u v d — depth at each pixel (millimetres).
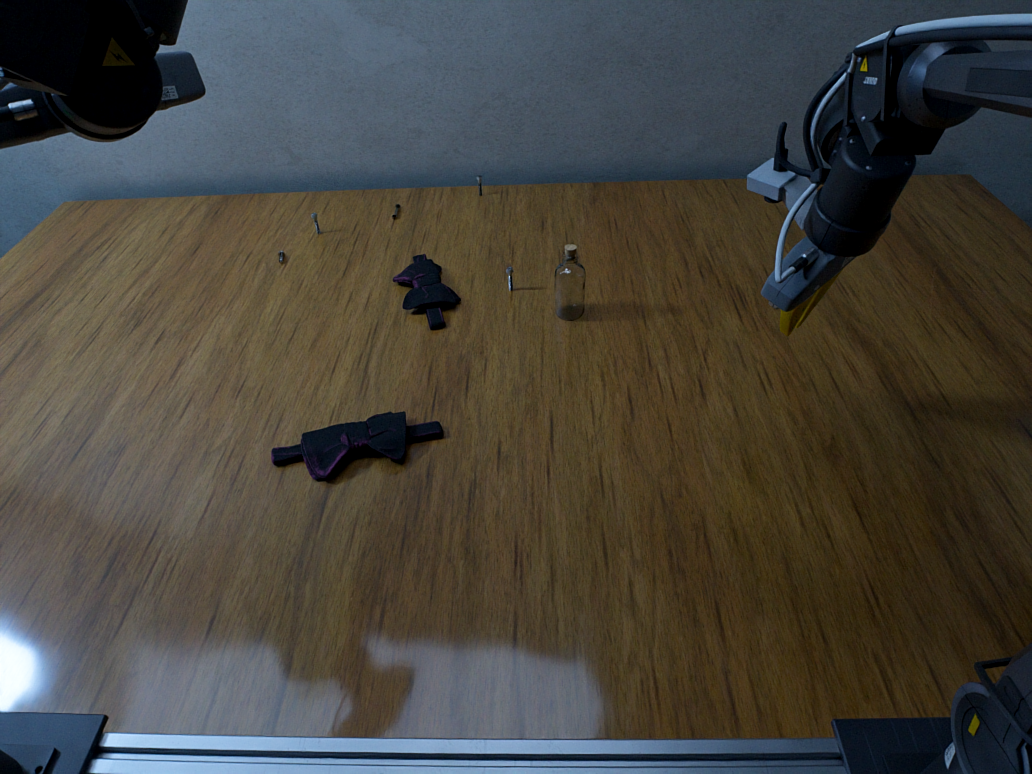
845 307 878
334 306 929
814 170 553
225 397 795
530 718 504
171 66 458
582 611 569
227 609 583
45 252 1085
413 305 898
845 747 445
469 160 1202
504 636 555
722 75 1095
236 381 816
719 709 503
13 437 758
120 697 527
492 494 668
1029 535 604
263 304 940
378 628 565
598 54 1078
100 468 716
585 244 1026
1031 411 722
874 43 431
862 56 463
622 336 851
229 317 920
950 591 566
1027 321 841
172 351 868
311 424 754
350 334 879
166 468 712
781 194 579
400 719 507
